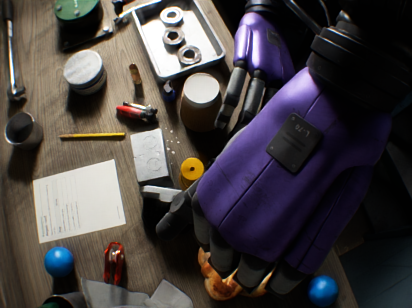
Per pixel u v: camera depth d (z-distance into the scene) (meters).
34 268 0.568
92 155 0.654
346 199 0.217
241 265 0.267
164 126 0.679
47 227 0.598
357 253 1.285
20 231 0.593
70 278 0.565
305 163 0.227
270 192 0.236
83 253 0.583
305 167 0.226
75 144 0.662
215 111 0.622
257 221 0.237
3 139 0.665
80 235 0.595
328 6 0.974
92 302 0.545
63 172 0.640
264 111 0.259
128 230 0.602
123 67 0.732
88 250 0.585
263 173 0.241
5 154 0.652
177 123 0.682
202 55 0.744
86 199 0.621
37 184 0.629
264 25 0.552
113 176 0.638
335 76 0.205
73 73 0.663
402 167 1.072
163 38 0.739
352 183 0.216
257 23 0.548
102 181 0.634
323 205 0.223
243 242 0.241
